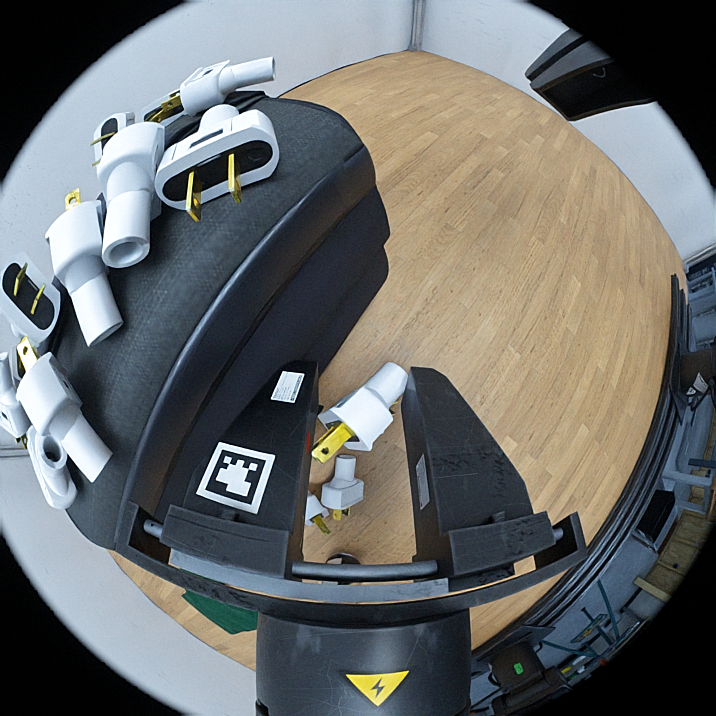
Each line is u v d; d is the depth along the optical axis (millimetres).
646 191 215
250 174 63
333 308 137
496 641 163
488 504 67
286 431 85
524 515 62
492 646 154
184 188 56
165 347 70
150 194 50
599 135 221
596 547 169
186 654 134
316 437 224
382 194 246
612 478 198
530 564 195
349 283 136
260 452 77
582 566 166
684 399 166
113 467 65
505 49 174
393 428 222
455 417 94
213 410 103
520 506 65
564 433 211
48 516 129
